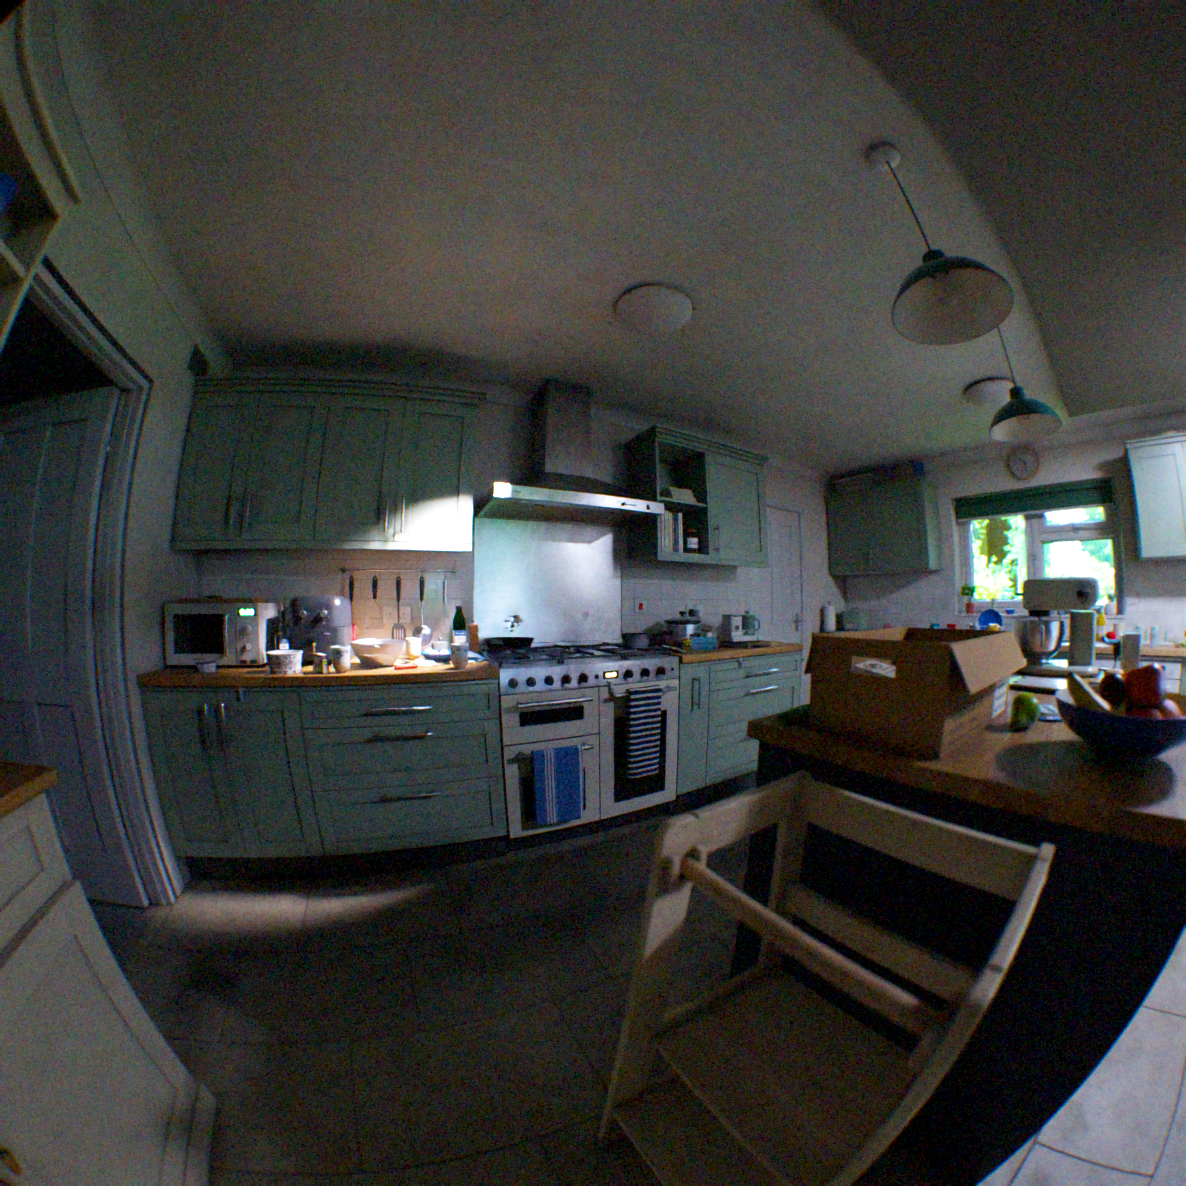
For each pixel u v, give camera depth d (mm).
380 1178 280
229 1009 568
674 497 2430
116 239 419
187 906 881
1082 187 345
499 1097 565
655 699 1927
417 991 874
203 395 1240
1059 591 971
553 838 1841
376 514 1683
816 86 466
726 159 757
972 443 2415
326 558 1823
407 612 2016
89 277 390
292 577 1740
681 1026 513
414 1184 290
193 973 621
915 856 423
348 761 1382
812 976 646
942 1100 298
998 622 2290
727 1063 422
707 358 1900
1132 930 180
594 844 1865
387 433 1683
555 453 2150
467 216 964
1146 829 206
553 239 1112
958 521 2804
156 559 1109
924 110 402
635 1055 479
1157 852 189
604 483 2205
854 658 865
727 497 2633
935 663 554
